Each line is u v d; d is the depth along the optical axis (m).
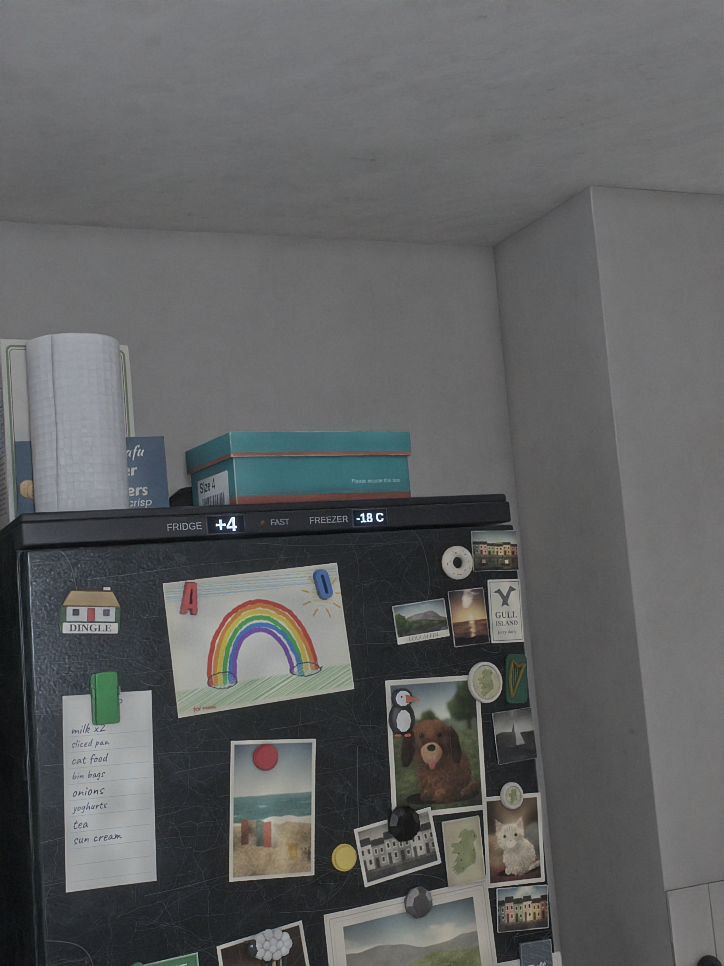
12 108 1.619
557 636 2.239
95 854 1.290
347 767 1.412
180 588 1.362
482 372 2.362
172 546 1.365
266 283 2.211
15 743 1.417
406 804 1.434
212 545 1.383
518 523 2.351
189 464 1.640
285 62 1.548
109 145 1.763
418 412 2.297
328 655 1.418
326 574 1.423
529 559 2.319
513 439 2.358
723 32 1.569
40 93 1.581
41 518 1.325
